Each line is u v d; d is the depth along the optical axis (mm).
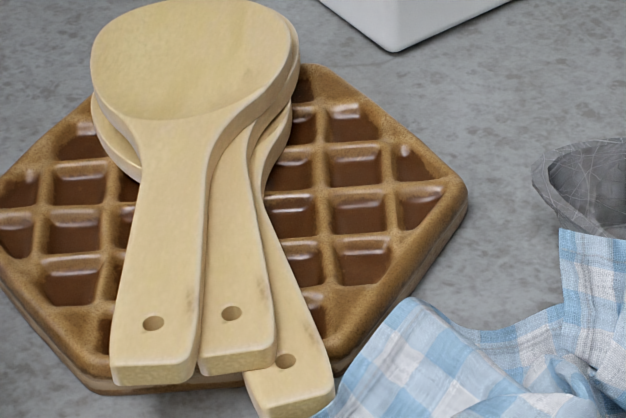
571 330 571
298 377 581
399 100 744
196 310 578
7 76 760
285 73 686
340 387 585
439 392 590
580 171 656
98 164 685
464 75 757
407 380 594
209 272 606
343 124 711
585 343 571
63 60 768
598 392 597
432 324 593
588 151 653
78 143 703
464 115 735
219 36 705
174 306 579
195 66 689
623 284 591
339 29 785
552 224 681
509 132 726
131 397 613
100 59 692
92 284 639
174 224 610
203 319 589
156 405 609
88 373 605
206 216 623
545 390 585
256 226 624
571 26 785
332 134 705
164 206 618
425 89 750
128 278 590
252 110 666
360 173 687
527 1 801
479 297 650
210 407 608
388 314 633
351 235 650
